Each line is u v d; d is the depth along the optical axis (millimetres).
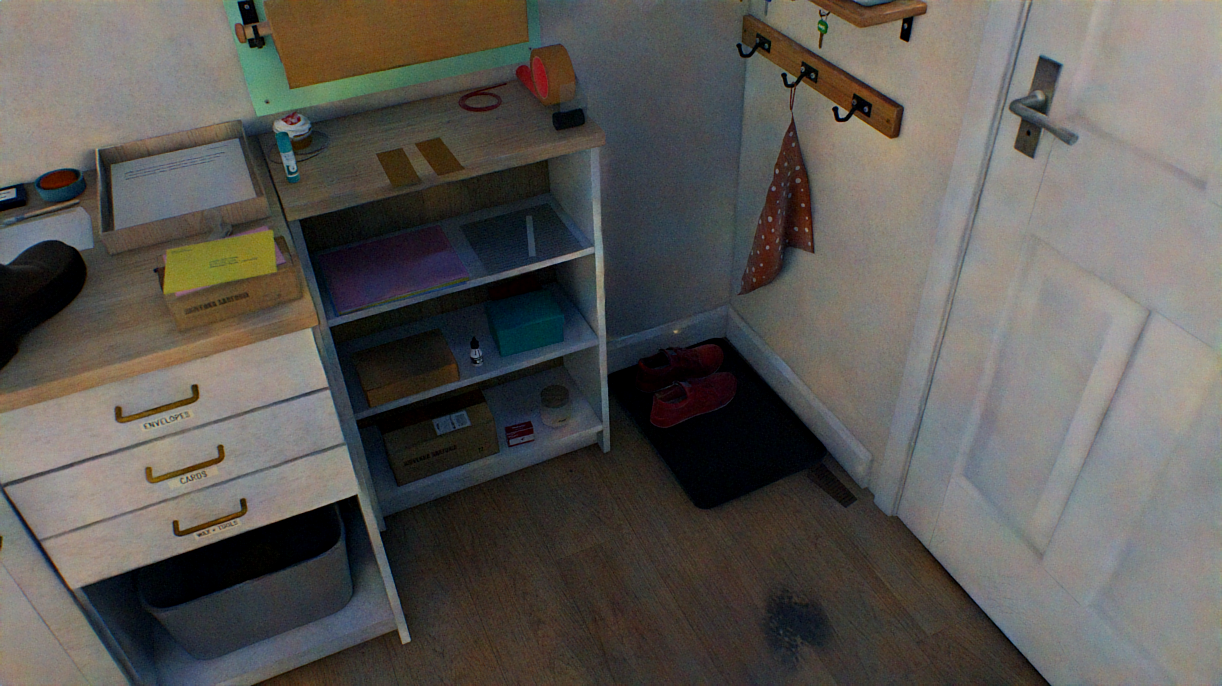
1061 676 1684
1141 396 1342
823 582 1920
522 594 1921
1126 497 1422
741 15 1994
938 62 1521
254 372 1308
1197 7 1107
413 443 1982
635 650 1812
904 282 1772
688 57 1999
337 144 1658
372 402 1842
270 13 1496
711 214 2290
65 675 1487
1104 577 1522
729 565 1961
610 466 2192
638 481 2152
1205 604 1347
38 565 1344
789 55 1871
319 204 1514
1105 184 1294
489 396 2251
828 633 1828
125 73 1555
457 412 2053
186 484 1371
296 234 1560
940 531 1904
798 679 1754
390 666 1802
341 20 1535
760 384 2378
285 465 1428
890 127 1647
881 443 2009
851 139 1797
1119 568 1493
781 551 1985
